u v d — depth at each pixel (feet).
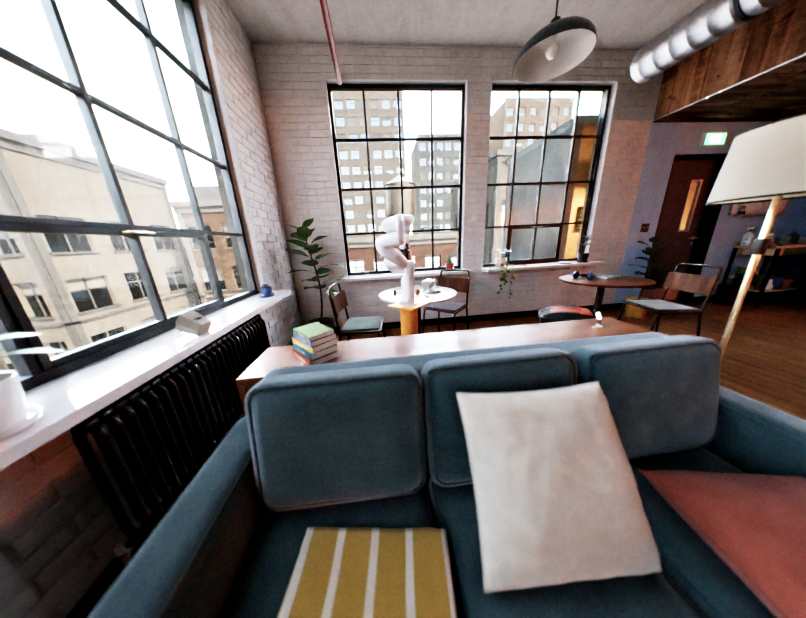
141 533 2.859
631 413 2.354
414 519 2.103
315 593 1.659
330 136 8.559
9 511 2.107
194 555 1.554
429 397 2.271
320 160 8.758
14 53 2.534
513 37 7.987
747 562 1.539
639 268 11.393
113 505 2.697
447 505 2.247
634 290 11.701
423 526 2.072
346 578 1.734
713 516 1.741
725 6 5.516
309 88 8.109
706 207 11.382
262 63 7.811
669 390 2.334
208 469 2.117
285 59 7.827
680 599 1.616
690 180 10.980
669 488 2.012
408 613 1.557
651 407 2.370
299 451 2.087
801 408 4.952
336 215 9.306
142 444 2.850
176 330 4.064
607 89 9.368
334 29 7.337
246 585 1.770
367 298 10.364
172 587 1.405
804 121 2.746
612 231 10.757
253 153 7.218
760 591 1.462
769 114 9.552
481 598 1.645
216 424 4.085
